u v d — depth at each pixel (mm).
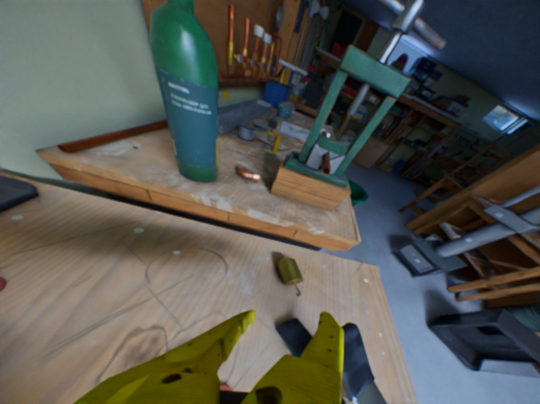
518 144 4186
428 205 3821
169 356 63
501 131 4070
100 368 125
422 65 2962
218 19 507
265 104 1051
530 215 1207
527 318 1440
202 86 217
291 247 276
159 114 462
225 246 235
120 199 403
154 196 327
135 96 383
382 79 243
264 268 231
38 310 135
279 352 170
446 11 1902
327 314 100
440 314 1542
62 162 279
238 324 93
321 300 226
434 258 1615
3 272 144
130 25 322
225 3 509
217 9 488
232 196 347
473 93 3508
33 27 223
